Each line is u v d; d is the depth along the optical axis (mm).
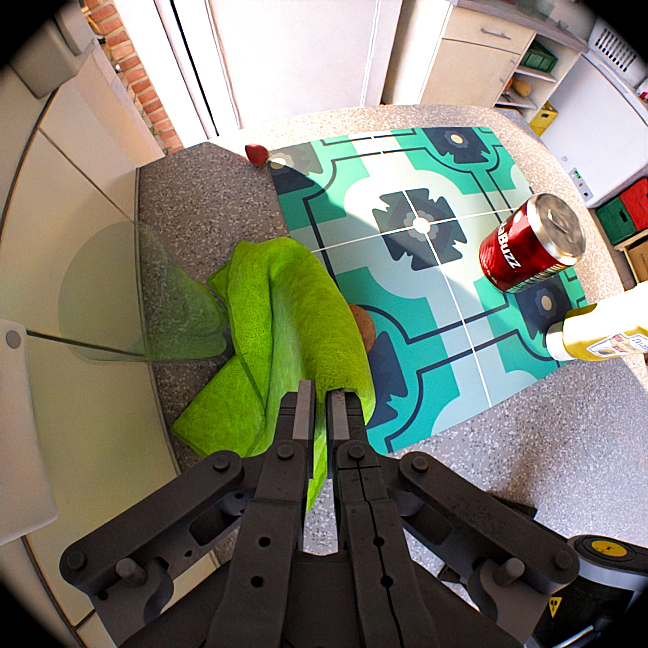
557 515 196
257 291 184
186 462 203
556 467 208
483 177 272
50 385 102
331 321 143
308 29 731
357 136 275
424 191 262
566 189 283
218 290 232
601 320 155
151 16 502
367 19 720
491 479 206
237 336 188
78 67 96
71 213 141
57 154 122
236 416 207
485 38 673
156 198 254
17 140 85
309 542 193
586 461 208
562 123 1202
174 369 219
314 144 270
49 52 69
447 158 275
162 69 746
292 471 69
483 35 659
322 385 105
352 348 132
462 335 231
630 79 622
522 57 749
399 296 237
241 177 260
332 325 141
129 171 240
